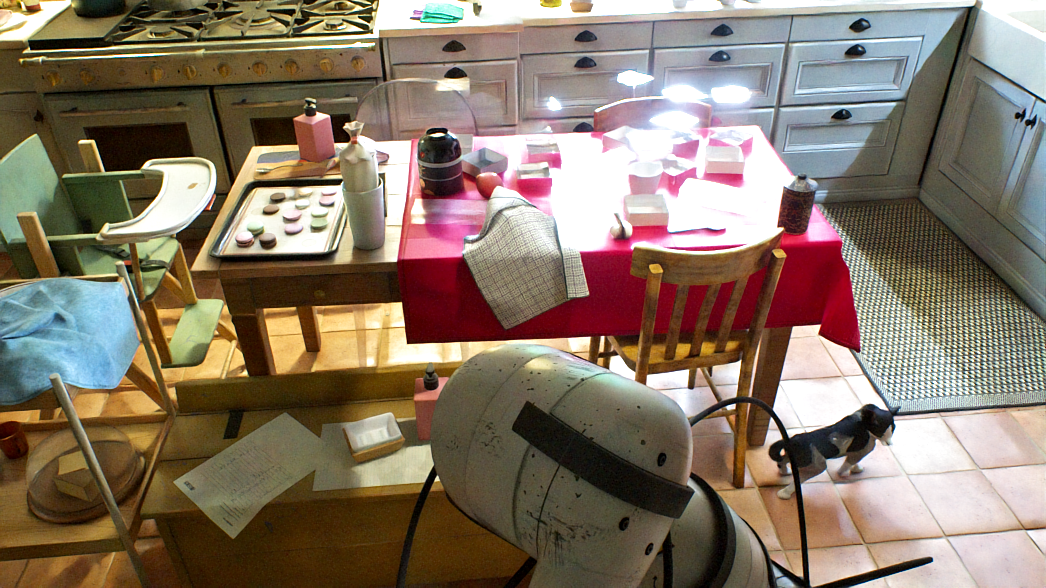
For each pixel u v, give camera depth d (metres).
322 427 1.944
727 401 0.617
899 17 3.300
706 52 3.300
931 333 2.945
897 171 3.713
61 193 2.384
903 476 2.404
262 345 2.177
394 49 3.141
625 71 3.317
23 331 1.655
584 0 3.168
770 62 3.355
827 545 2.203
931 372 2.770
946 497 2.331
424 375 2.014
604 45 3.256
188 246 3.542
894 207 3.710
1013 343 2.890
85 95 3.084
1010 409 2.623
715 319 2.151
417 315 2.091
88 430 2.181
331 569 1.945
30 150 2.262
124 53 3.038
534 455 0.339
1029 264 3.094
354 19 3.310
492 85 3.261
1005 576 2.114
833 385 2.733
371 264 2.001
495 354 0.384
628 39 3.251
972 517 2.272
